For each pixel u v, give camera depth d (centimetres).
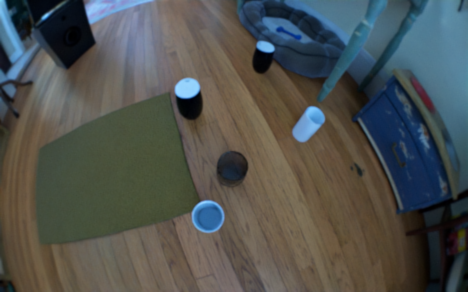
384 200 49.3
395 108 41.8
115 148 50.3
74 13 51.4
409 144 38.3
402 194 43.5
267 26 82.2
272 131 58.5
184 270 37.9
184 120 57.9
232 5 111.2
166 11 102.4
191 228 43.3
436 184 26.9
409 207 39.7
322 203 48.5
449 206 25.7
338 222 45.8
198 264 39.0
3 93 37.1
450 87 23.2
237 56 75.9
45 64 77.7
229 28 89.5
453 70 18.2
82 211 39.7
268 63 63.9
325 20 79.4
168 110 58.1
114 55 74.8
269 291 36.3
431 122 27.2
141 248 39.1
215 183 49.4
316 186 50.9
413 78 37.1
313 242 43.0
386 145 49.4
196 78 67.2
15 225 27.5
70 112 56.7
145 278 35.2
